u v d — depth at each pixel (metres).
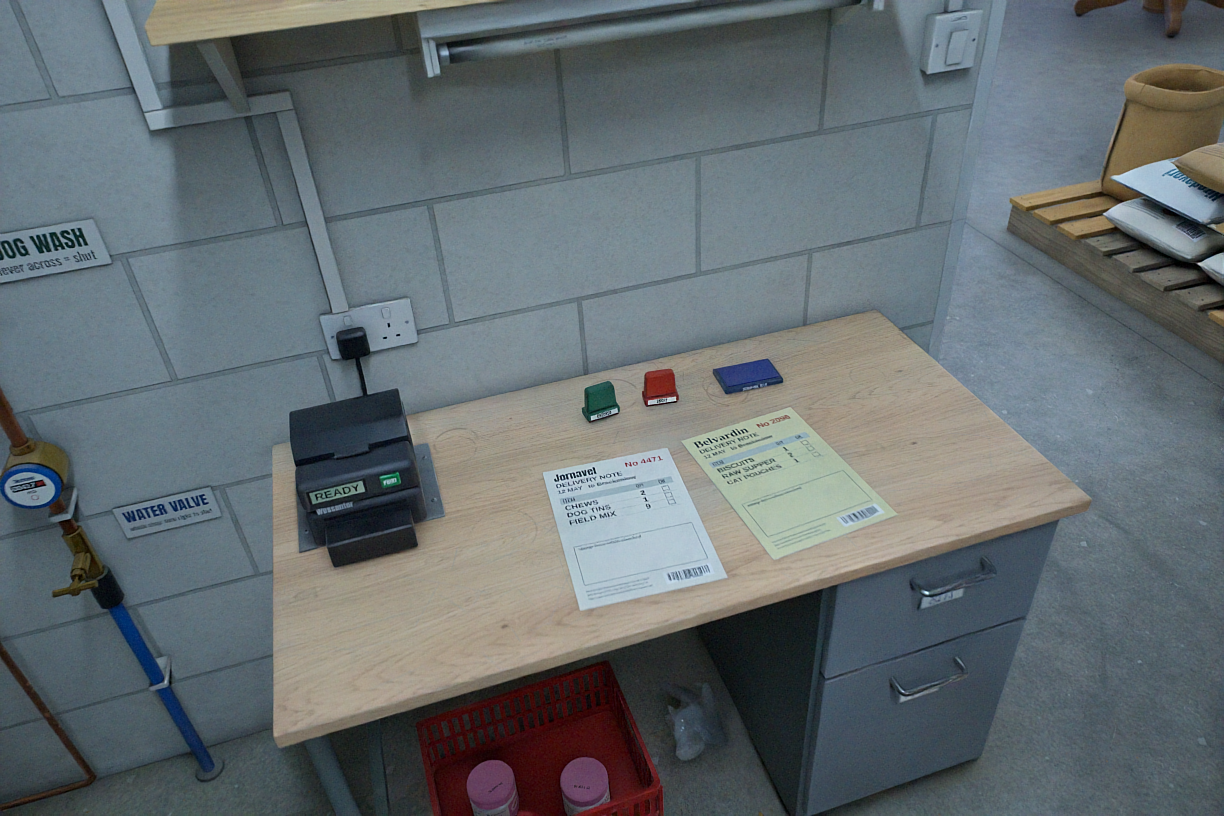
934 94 1.550
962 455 1.412
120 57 1.156
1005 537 1.329
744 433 1.488
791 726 1.569
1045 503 1.315
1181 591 2.091
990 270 3.362
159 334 1.376
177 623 1.702
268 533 1.648
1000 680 1.572
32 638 1.621
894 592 1.322
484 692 1.984
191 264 1.331
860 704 1.474
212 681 1.812
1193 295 2.865
